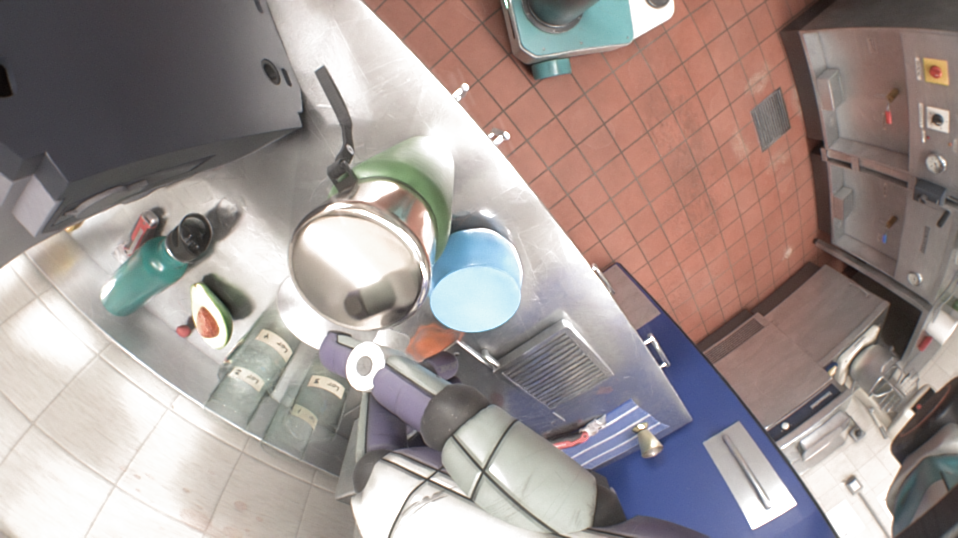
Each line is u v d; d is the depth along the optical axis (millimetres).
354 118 294
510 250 329
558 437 617
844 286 1203
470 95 1036
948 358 701
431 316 430
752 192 1265
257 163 307
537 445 68
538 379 485
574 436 601
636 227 1340
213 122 154
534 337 456
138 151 102
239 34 183
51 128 58
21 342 194
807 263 1521
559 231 374
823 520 337
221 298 397
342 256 108
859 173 863
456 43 940
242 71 185
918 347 845
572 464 65
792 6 793
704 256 1444
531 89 1033
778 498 441
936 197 483
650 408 602
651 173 1211
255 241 356
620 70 998
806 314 1323
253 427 450
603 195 1255
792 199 1289
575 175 1207
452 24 906
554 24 724
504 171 334
